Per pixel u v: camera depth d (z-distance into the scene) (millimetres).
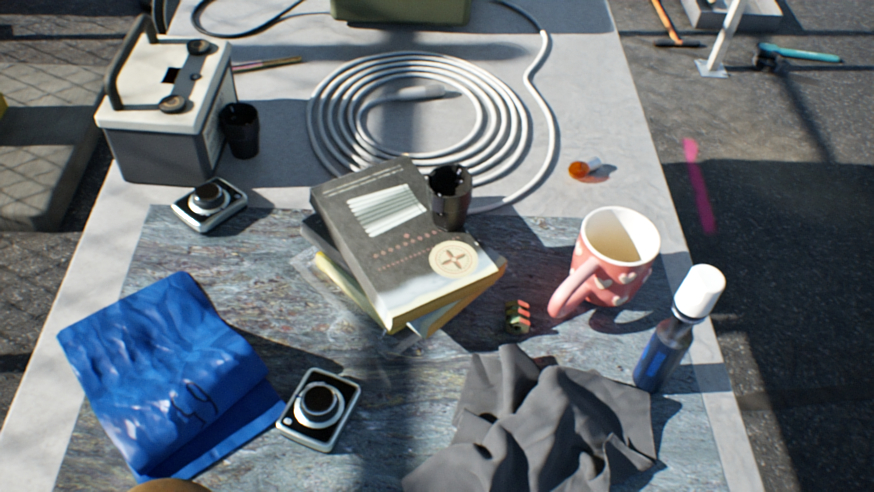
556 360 666
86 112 1896
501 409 626
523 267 738
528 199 805
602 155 863
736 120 2149
